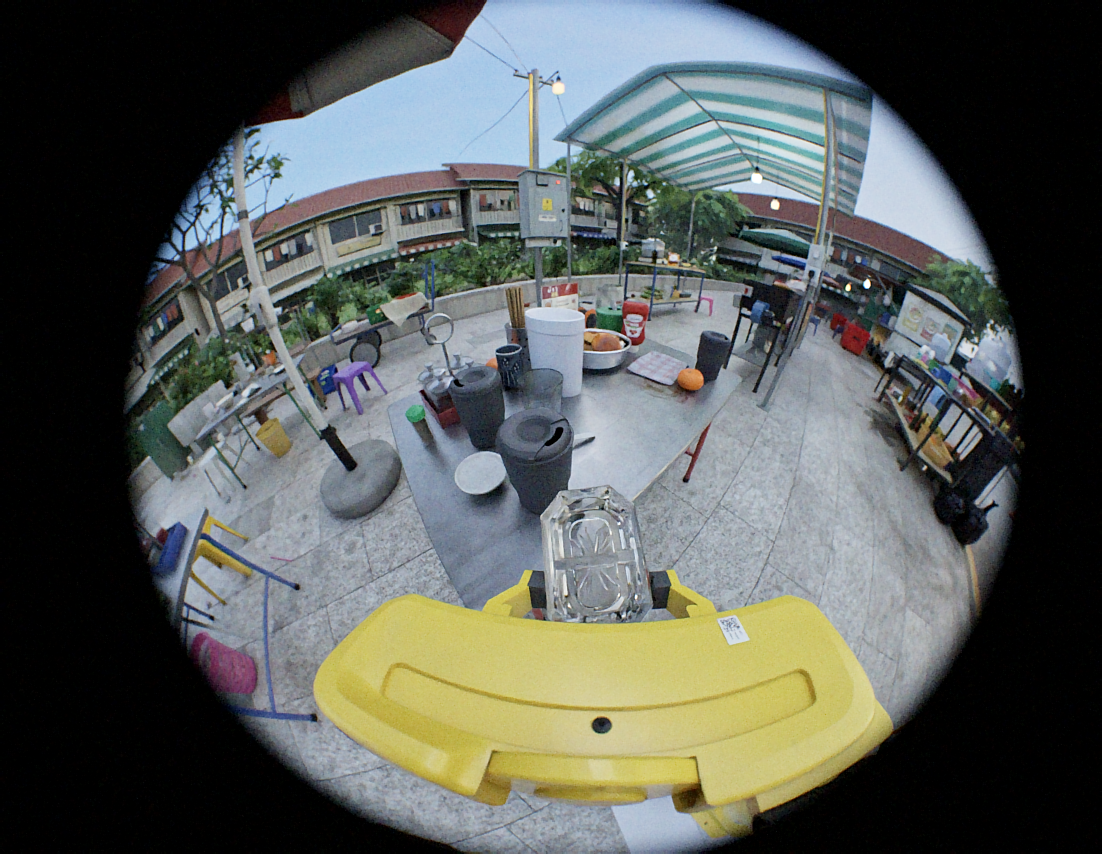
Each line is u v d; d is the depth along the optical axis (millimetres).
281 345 470
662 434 463
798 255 4143
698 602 90
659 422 493
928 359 878
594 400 555
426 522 309
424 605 81
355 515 778
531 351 537
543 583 117
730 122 907
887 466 912
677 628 71
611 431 471
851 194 816
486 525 314
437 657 56
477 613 83
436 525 307
